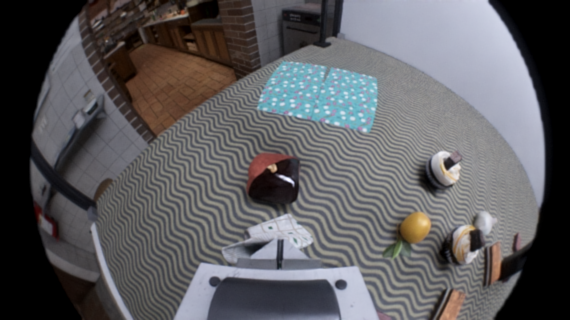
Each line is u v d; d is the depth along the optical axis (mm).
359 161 332
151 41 4068
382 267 226
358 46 658
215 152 358
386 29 542
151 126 1730
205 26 1798
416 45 500
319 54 596
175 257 242
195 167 339
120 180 328
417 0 348
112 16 2936
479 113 434
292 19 1208
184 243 256
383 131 374
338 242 254
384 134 369
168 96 2049
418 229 210
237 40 1349
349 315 54
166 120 1757
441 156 259
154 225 271
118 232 256
